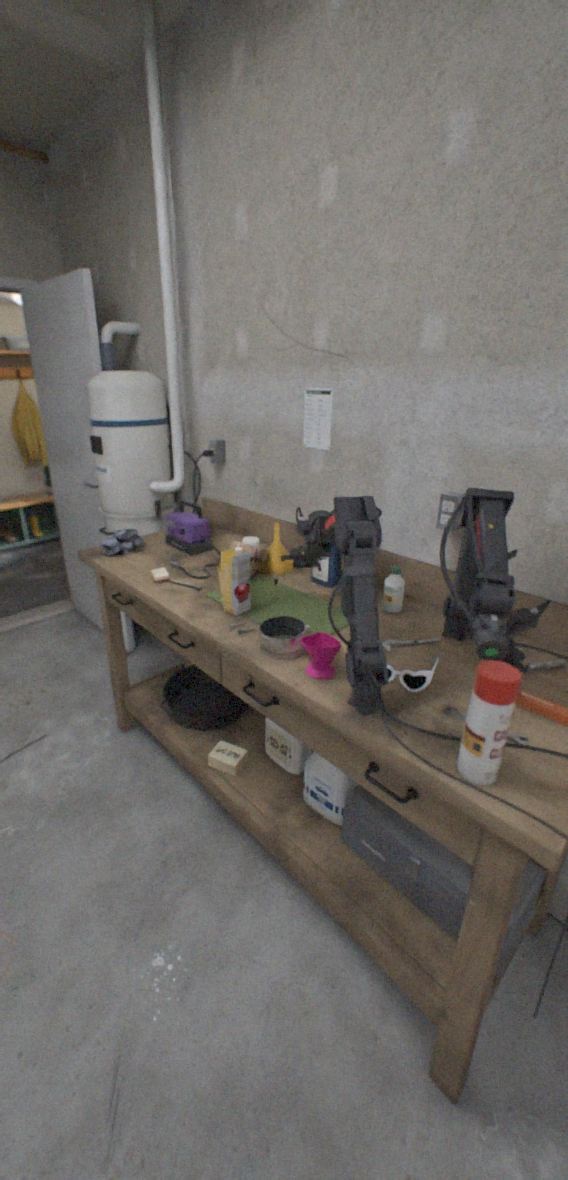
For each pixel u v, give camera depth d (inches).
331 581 62.40
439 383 51.87
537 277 42.84
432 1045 47.51
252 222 65.43
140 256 86.86
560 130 39.46
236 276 70.28
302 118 56.02
